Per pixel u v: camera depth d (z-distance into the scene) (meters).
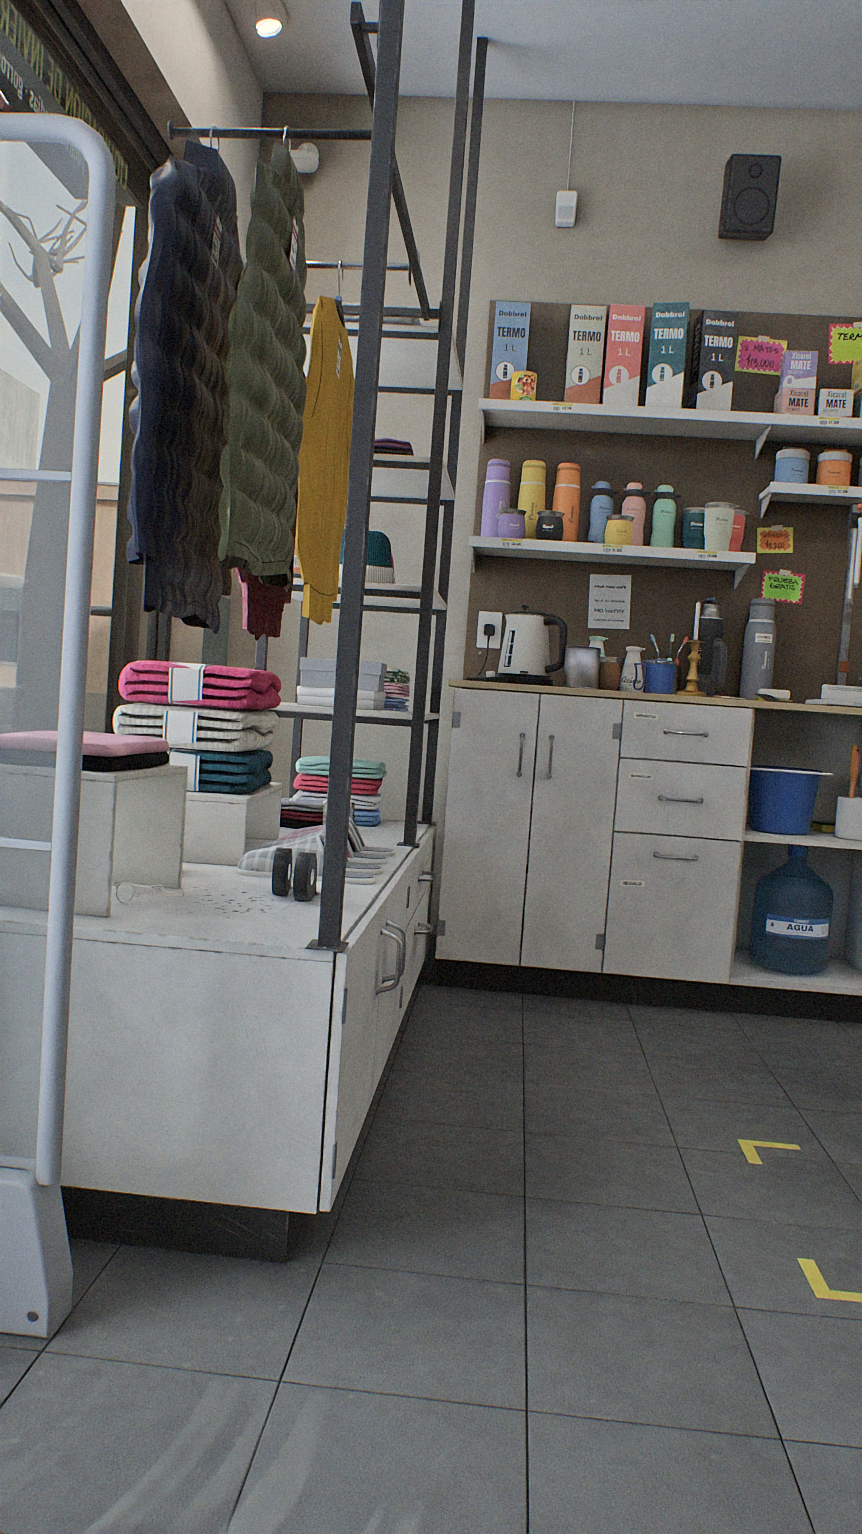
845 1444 1.323
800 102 3.483
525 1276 1.678
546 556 3.574
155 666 2.359
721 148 3.541
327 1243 1.732
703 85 3.430
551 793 3.239
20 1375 1.346
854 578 3.342
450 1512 1.168
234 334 1.684
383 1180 1.973
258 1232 1.660
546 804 3.242
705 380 3.444
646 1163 2.129
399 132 3.622
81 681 1.407
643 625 3.622
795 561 3.573
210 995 1.649
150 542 1.717
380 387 3.332
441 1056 2.689
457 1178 2.003
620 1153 2.169
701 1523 1.176
